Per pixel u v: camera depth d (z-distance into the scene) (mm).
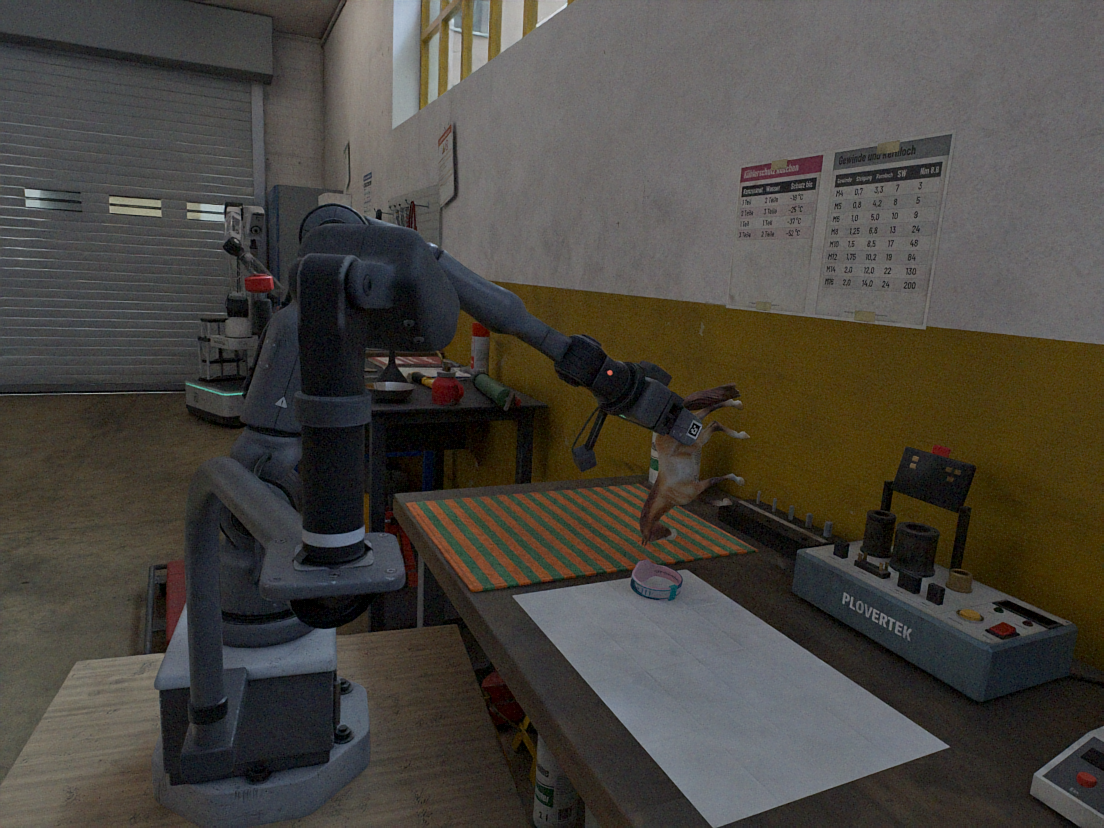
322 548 331
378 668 1052
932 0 996
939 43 989
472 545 1055
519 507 1236
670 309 1601
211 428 5240
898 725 683
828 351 1187
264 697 738
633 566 1012
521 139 2350
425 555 1084
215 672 599
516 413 2170
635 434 1754
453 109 3007
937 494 902
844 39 1137
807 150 1216
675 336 1586
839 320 1164
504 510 1216
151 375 6378
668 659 777
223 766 607
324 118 6545
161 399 6146
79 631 2390
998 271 924
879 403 1098
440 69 3688
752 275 1349
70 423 5145
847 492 1160
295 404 323
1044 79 865
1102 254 814
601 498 1312
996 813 575
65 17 5357
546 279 2204
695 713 683
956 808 578
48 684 2094
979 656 714
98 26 5450
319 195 5610
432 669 1058
